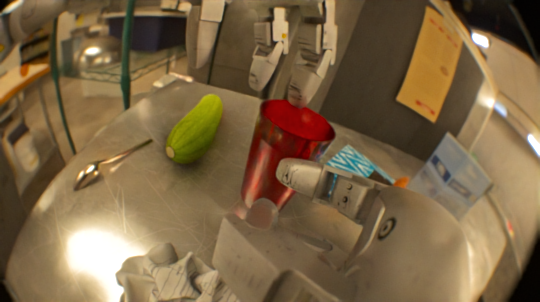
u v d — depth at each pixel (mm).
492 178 1204
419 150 623
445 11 272
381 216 54
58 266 61
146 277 86
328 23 114
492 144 1289
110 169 174
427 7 293
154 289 83
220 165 243
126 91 418
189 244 146
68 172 140
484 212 420
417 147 616
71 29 1617
